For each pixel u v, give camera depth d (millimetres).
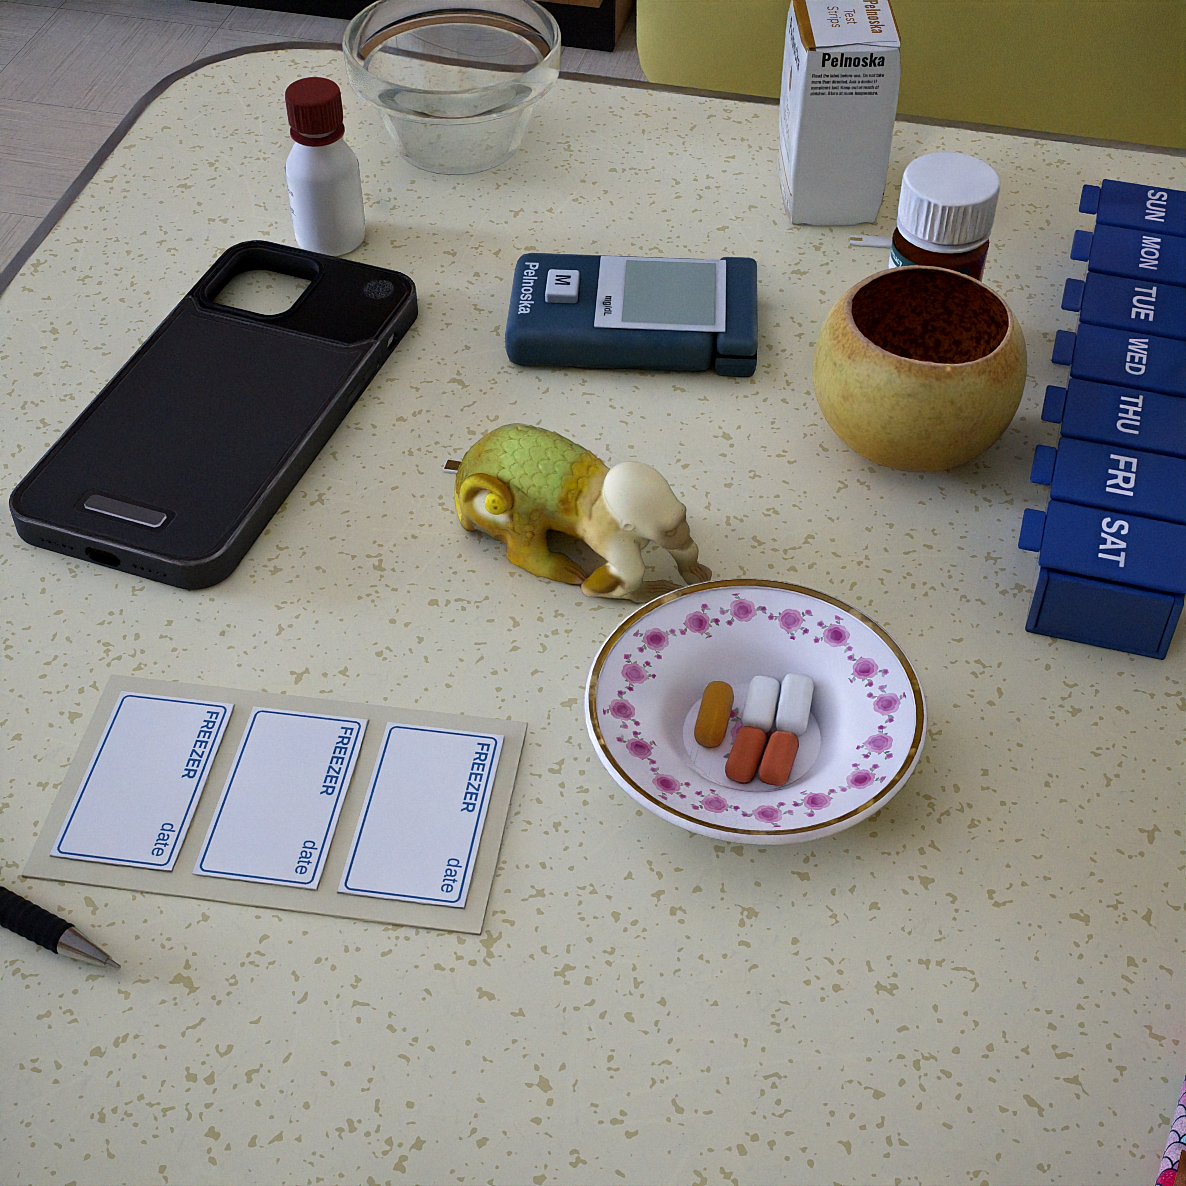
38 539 585
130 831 506
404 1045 461
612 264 669
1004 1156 440
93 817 509
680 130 769
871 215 715
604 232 715
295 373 634
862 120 682
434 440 627
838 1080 454
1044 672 551
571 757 527
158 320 675
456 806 512
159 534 576
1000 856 503
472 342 666
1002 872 499
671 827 510
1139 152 757
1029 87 991
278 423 615
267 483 593
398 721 536
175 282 692
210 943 482
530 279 663
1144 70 966
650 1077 455
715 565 584
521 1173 437
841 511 602
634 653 529
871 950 481
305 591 575
